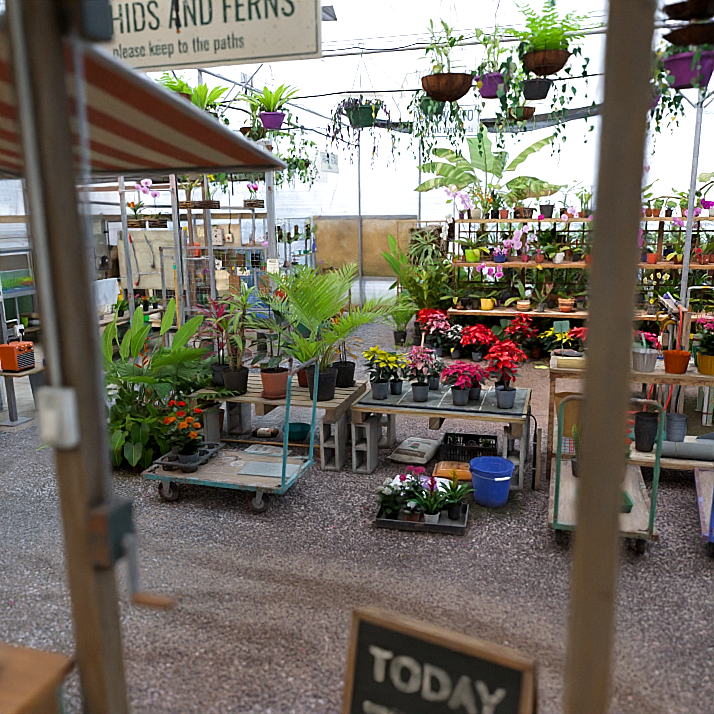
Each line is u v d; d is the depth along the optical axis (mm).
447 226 8429
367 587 3355
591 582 1062
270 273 4294
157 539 3883
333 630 3015
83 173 1239
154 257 10217
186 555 3687
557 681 2673
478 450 4914
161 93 1639
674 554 3640
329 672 2740
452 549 3719
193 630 3026
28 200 1227
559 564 3549
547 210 8526
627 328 969
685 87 3188
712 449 4333
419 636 1735
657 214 8180
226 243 12952
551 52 3208
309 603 3221
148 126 1941
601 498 1030
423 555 3661
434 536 3873
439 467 4731
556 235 8718
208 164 2441
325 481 4676
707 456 4341
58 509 4299
